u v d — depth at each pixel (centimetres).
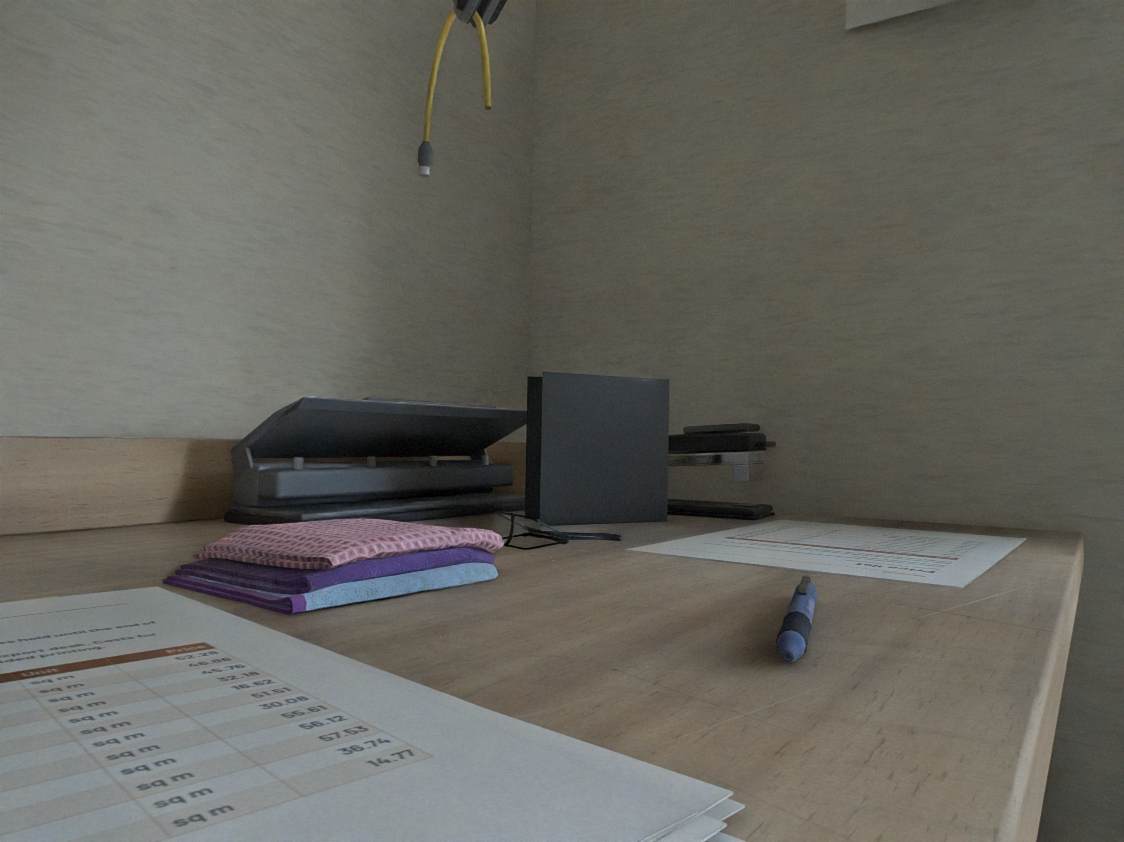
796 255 94.2
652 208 104.7
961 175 84.9
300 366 82.3
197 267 72.9
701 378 100.3
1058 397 79.6
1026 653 30.5
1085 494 78.2
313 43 83.3
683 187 102.3
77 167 64.3
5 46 60.0
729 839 15.7
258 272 78.1
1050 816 79.1
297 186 81.8
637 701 24.0
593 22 110.3
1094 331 78.1
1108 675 76.8
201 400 73.3
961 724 22.6
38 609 31.9
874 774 19.1
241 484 68.2
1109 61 78.0
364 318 89.3
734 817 16.7
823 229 92.6
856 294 90.4
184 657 25.5
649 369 104.3
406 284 94.7
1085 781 77.6
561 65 113.0
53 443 60.2
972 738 21.5
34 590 38.6
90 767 17.1
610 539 61.2
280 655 26.0
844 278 91.2
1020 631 34.1
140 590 36.0
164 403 70.4
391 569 39.4
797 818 16.7
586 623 34.0
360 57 88.6
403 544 40.3
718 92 100.1
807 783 18.5
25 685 22.4
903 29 88.4
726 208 99.1
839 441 91.0
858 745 20.9
